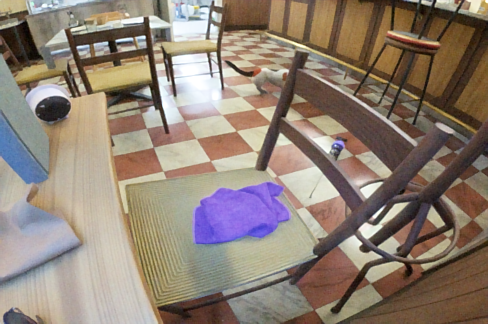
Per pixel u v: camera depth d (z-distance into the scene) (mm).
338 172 472
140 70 1445
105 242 284
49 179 364
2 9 2521
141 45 3526
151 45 1141
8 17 2532
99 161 402
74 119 508
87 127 483
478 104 1508
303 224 621
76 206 325
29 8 2673
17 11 2659
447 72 1637
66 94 507
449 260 739
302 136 561
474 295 269
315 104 512
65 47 3223
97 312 211
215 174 752
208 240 569
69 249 263
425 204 539
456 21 1364
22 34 2973
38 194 338
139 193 685
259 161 738
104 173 380
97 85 1279
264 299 827
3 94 280
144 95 2003
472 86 1497
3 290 211
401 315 408
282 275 908
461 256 689
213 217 613
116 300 225
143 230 590
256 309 794
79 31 1483
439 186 498
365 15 2060
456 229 584
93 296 226
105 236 291
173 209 648
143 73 1402
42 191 343
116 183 375
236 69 1990
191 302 810
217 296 834
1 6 2478
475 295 266
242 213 607
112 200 338
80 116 518
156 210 642
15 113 309
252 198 649
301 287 865
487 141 375
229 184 724
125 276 250
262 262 533
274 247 564
